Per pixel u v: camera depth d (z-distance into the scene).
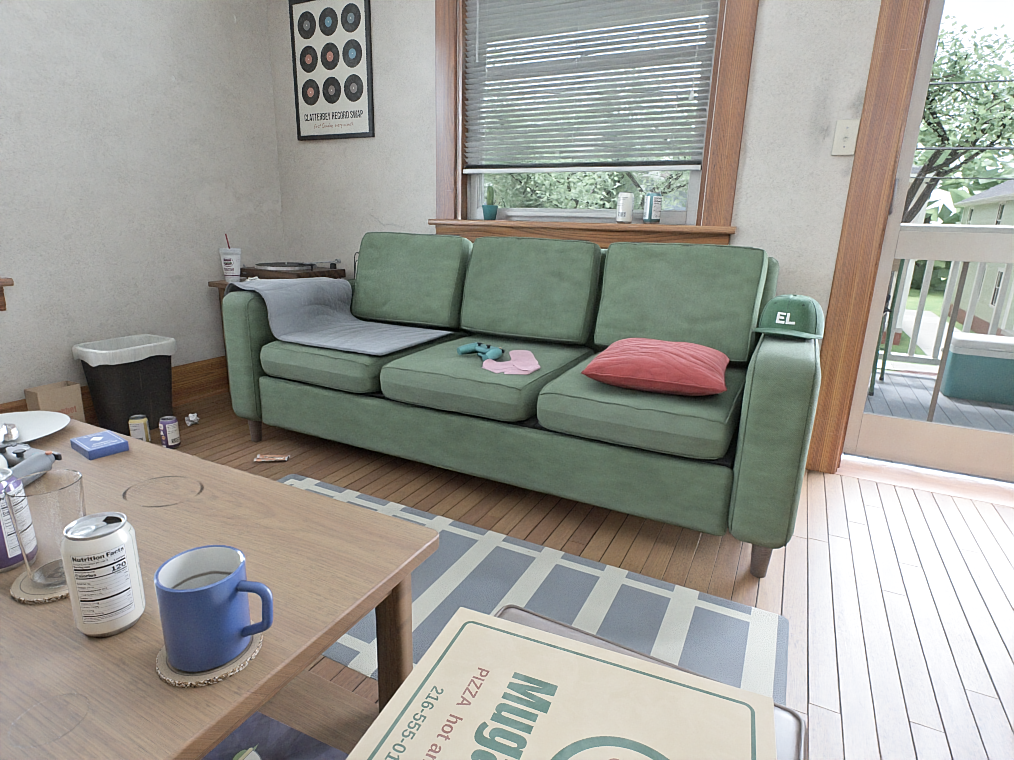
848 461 2.297
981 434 2.146
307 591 0.704
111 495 0.930
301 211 3.119
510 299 2.231
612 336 2.048
